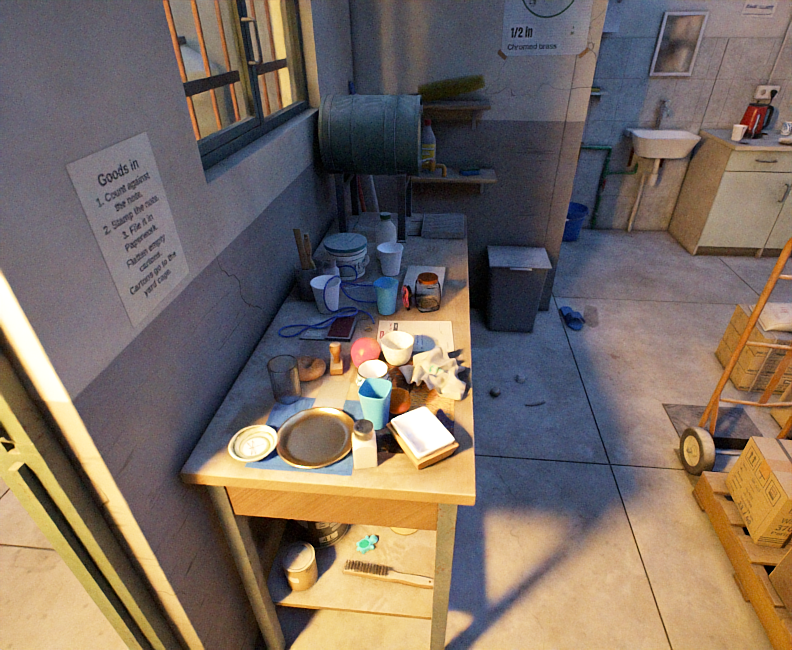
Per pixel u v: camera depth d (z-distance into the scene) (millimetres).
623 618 1490
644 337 2791
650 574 1607
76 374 672
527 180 2595
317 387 1121
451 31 2244
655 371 2524
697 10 3298
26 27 568
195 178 959
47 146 606
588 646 1424
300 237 1318
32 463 695
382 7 2217
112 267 732
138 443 818
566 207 2658
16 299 573
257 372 1169
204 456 946
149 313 831
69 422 689
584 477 1946
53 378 641
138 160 781
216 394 1094
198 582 1053
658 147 3465
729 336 2519
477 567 1630
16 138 562
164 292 871
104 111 701
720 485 1759
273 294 1425
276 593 1318
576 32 2198
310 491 905
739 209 3481
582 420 2220
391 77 2377
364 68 2366
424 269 1608
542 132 2452
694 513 1803
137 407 811
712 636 1445
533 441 2112
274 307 1438
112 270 733
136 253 787
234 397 1093
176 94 880
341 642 1436
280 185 1439
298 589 1314
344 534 1464
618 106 3667
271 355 1228
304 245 1408
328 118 1651
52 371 634
